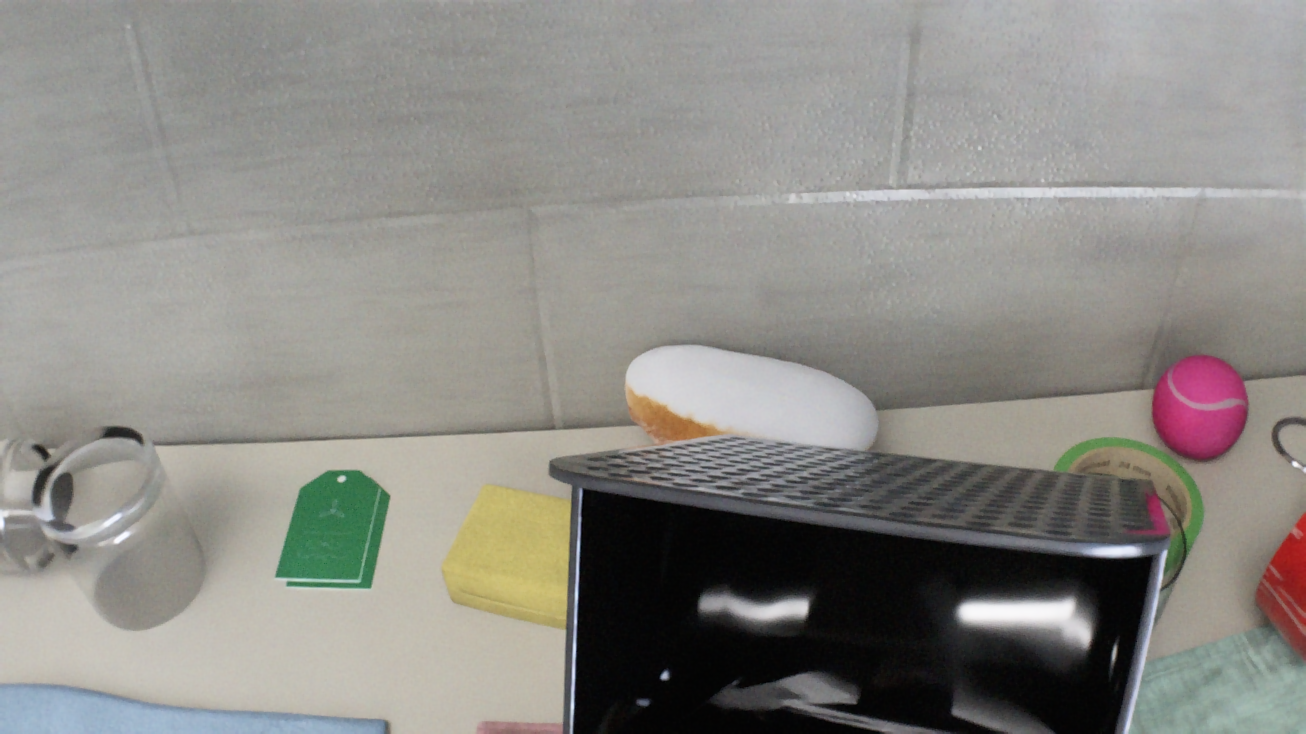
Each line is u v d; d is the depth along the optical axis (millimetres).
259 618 524
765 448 438
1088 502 325
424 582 547
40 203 515
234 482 606
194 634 512
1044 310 617
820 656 463
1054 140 540
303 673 496
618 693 387
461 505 592
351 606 533
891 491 328
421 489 602
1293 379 658
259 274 562
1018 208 568
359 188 533
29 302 559
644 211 555
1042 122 533
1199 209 575
